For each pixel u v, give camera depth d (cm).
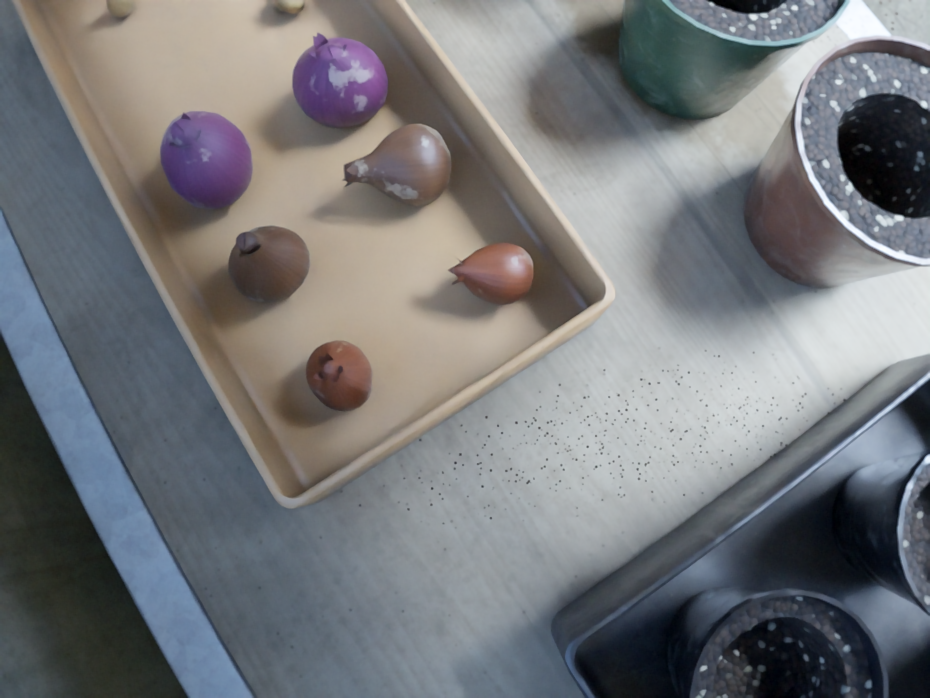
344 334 36.4
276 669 33.6
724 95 35.9
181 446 35.8
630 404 36.3
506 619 34.2
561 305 36.8
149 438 35.9
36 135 39.4
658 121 39.5
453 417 36.2
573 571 34.6
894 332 37.2
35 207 38.5
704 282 37.7
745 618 27.3
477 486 35.5
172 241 37.4
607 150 39.2
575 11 41.0
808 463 30.3
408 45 38.5
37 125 39.5
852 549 32.3
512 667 33.7
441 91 38.0
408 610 34.2
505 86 40.0
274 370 36.0
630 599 28.8
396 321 36.6
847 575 34.1
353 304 36.7
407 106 39.0
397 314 36.6
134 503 35.4
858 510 31.6
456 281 34.4
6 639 36.5
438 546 34.9
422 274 37.1
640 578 30.5
